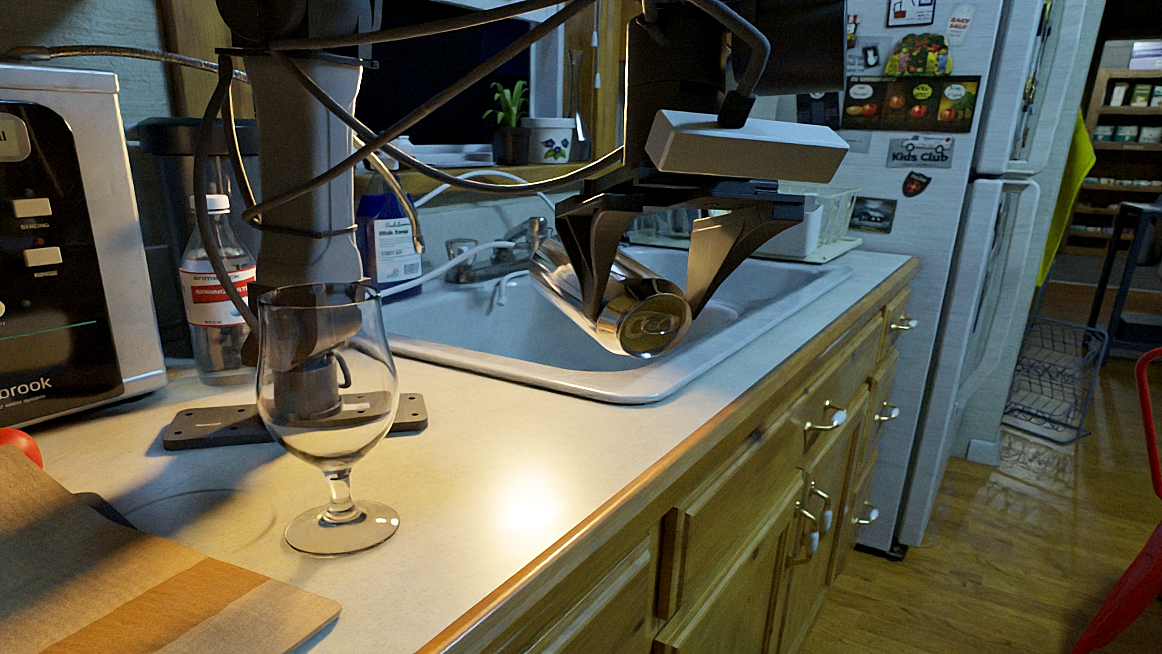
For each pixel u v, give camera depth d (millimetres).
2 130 517
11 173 529
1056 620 1618
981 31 1418
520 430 618
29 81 529
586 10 1463
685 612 709
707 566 696
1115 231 3593
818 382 963
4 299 542
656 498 530
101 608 367
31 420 579
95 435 586
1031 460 2433
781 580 1026
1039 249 2154
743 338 872
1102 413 2872
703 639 742
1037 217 2132
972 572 1793
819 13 373
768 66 388
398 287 960
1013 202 2153
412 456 564
